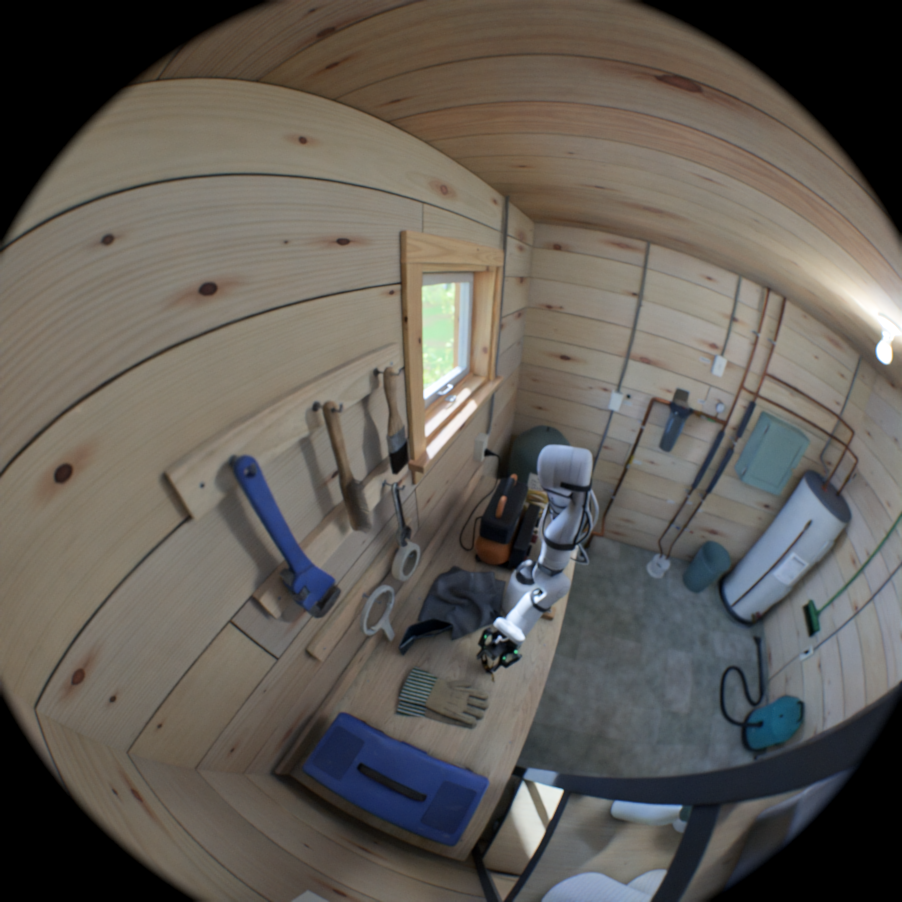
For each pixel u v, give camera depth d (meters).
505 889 0.180
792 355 0.942
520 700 0.716
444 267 0.651
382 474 0.643
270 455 0.355
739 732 0.832
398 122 0.287
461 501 1.318
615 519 2.197
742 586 1.500
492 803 0.460
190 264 0.182
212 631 0.311
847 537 0.763
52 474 0.100
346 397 0.467
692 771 0.762
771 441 1.163
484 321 1.097
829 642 0.611
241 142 0.138
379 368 0.525
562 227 1.253
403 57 0.107
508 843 0.354
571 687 1.407
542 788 0.495
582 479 0.544
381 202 0.382
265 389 0.339
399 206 0.424
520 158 0.449
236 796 0.226
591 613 1.802
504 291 1.140
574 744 1.119
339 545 0.556
